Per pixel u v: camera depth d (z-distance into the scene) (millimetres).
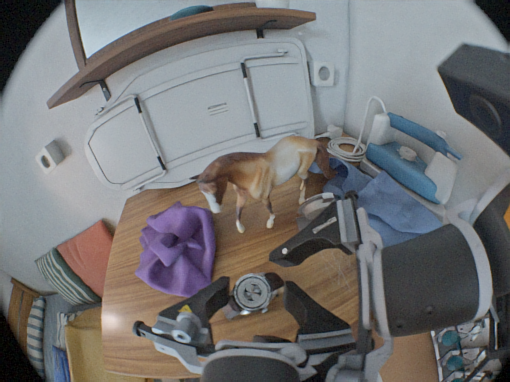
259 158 171
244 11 137
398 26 140
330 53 311
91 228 340
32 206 168
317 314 105
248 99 307
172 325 78
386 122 235
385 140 270
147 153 287
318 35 266
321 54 309
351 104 417
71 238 320
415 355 422
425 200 212
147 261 226
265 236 250
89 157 222
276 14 152
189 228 243
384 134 256
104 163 249
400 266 55
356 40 261
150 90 219
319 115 452
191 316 79
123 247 254
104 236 367
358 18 204
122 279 203
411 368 372
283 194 310
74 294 340
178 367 116
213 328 159
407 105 247
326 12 215
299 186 320
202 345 70
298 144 191
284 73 294
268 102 324
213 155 350
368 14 173
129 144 259
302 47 265
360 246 81
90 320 267
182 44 203
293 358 60
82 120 189
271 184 195
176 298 187
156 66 198
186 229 239
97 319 279
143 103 229
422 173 203
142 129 257
